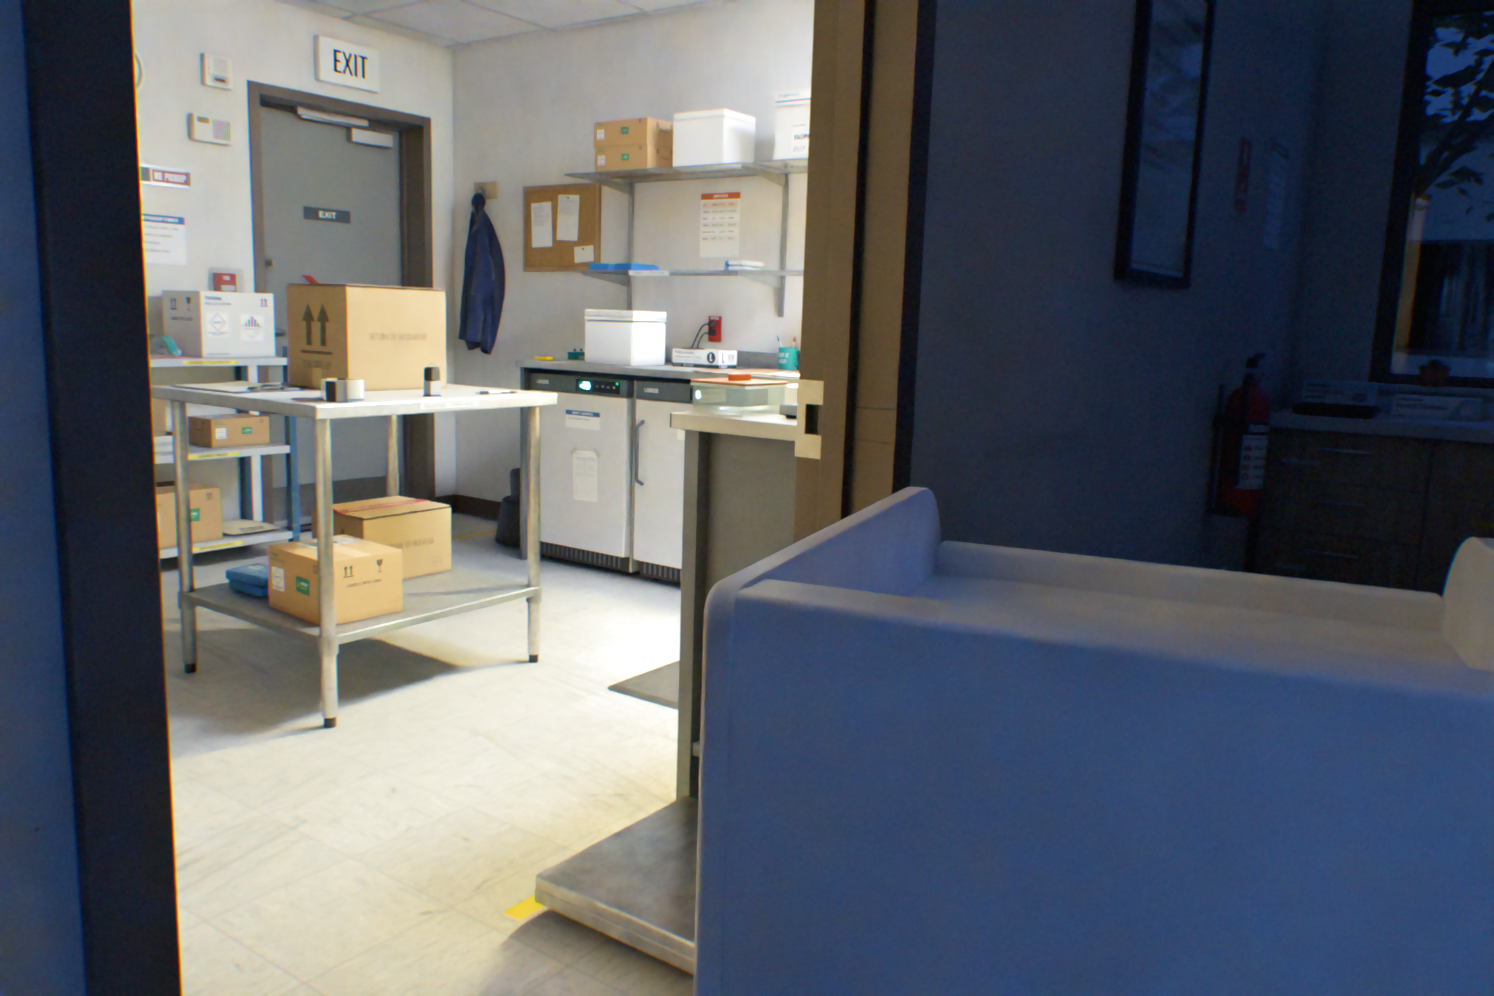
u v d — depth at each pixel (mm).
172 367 4749
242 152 4892
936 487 1500
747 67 4707
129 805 633
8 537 577
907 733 623
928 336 1427
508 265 5674
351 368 3206
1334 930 548
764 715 657
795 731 650
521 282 5632
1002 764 603
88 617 603
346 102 5267
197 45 4678
